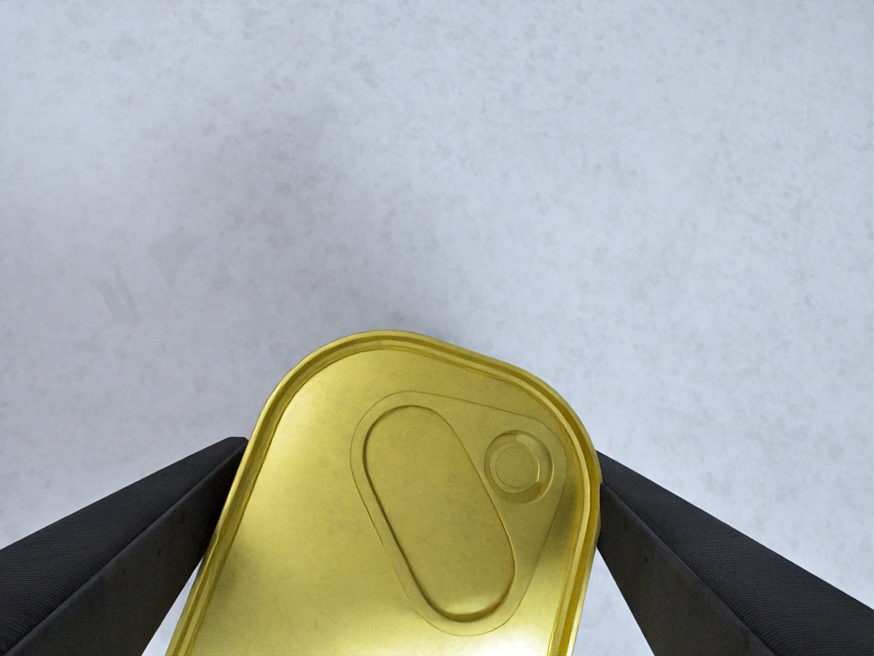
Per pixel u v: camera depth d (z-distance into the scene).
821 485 0.186
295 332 0.177
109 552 0.064
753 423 0.188
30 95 0.184
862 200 0.212
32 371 0.166
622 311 0.191
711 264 0.199
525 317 0.187
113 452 0.164
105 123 0.185
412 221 0.190
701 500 0.180
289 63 0.197
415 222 0.190
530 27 0.212
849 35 0.228
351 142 0.193
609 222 0.198
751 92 0.217
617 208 0.200
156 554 0.071
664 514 0.079
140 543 0.067
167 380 0.170
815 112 0.218
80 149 0.182
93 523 0.070
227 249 0.180
